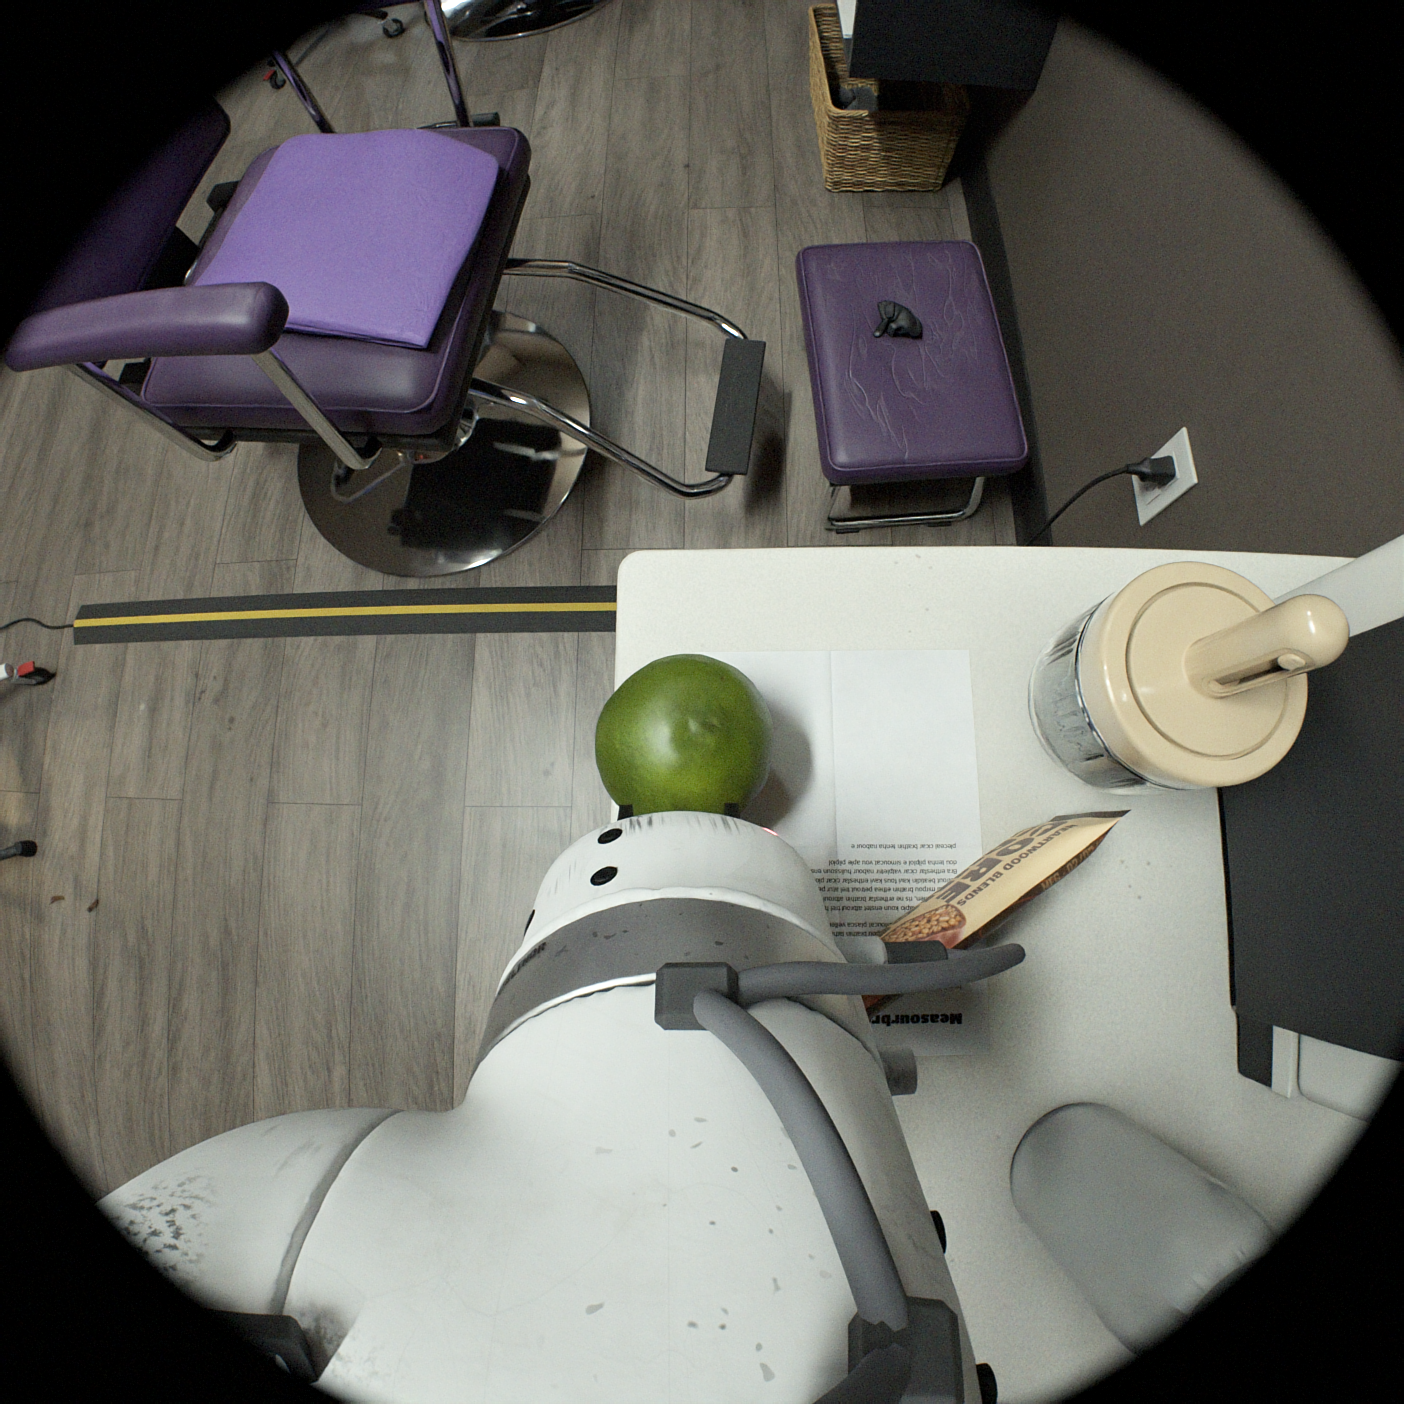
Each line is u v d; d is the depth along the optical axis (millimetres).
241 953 1084
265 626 1184
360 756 1138
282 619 1181
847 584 319
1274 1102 265
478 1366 56
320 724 1152
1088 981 281
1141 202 722
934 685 307
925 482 1182
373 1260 65
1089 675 231
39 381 1353
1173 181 651
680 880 147
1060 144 898
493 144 813
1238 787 266
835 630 315
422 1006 1056
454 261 747
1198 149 589
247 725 1158
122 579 1229
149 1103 1039
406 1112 95
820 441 959
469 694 1149
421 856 1101
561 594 1167
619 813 203
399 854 1104
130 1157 1020
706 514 1190
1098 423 885
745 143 1353
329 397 753
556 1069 93
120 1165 1017
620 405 1239
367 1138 83
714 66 1409
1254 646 186
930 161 1223
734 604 320
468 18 1475
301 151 770
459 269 752
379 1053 1045
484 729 1136
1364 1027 188
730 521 1185
